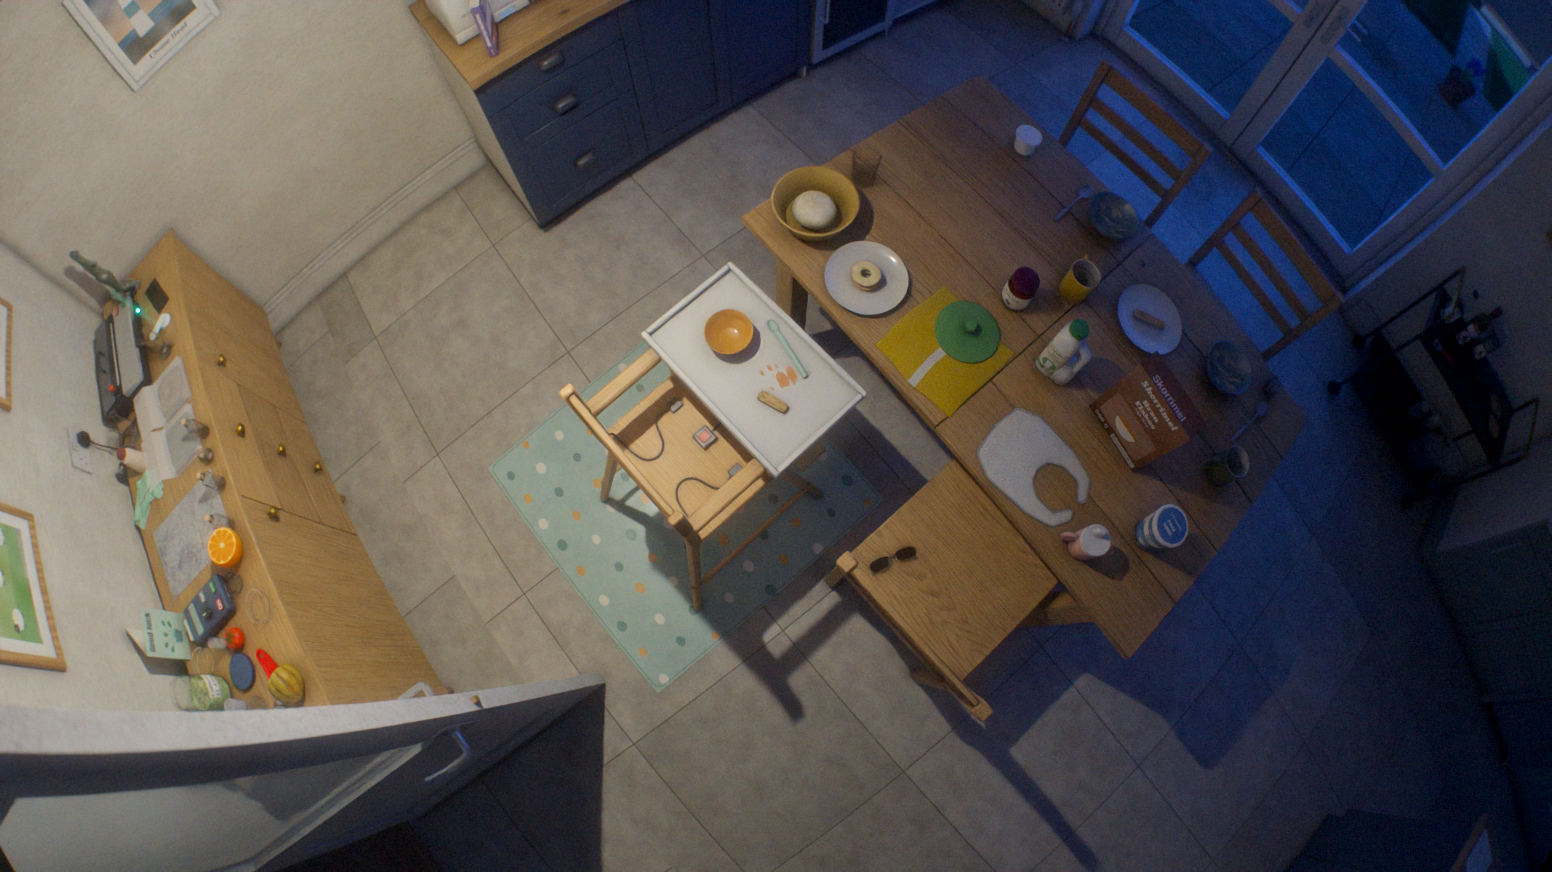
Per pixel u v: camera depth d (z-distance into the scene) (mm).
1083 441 1514
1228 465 1484
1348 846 1548
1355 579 2114
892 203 1699
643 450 1698
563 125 2088
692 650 2087
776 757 1988
